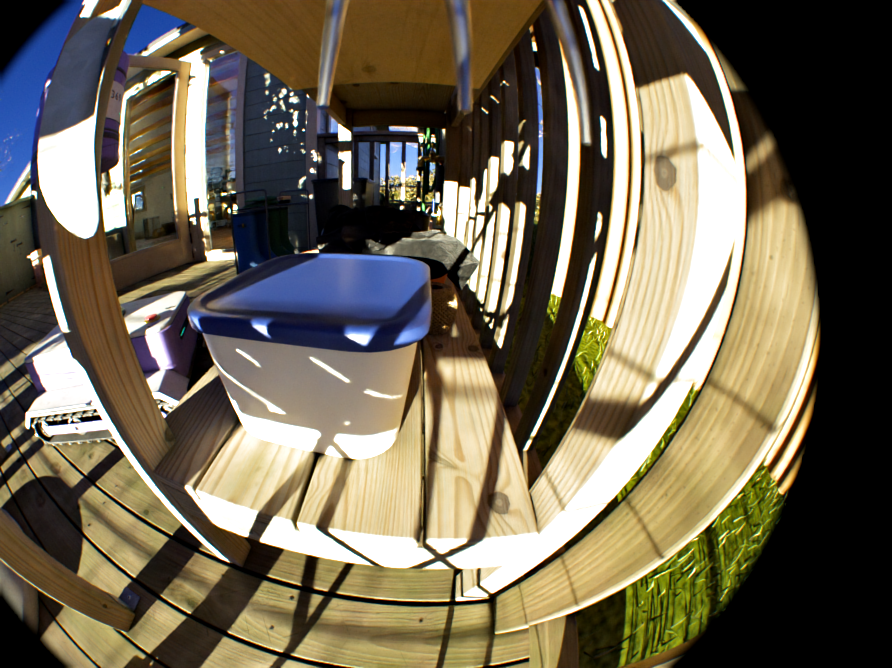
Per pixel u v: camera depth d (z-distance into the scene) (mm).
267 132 1773
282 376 188
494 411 276
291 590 292
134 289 1666
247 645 190
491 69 292
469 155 851
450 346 401
